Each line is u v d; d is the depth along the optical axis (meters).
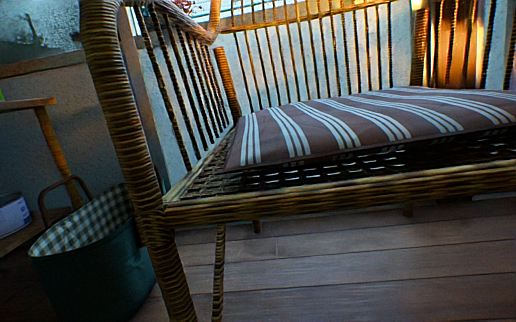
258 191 0.252
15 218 0.750
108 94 0.219
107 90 0.218
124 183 0.894
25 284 0.802
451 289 0.542
